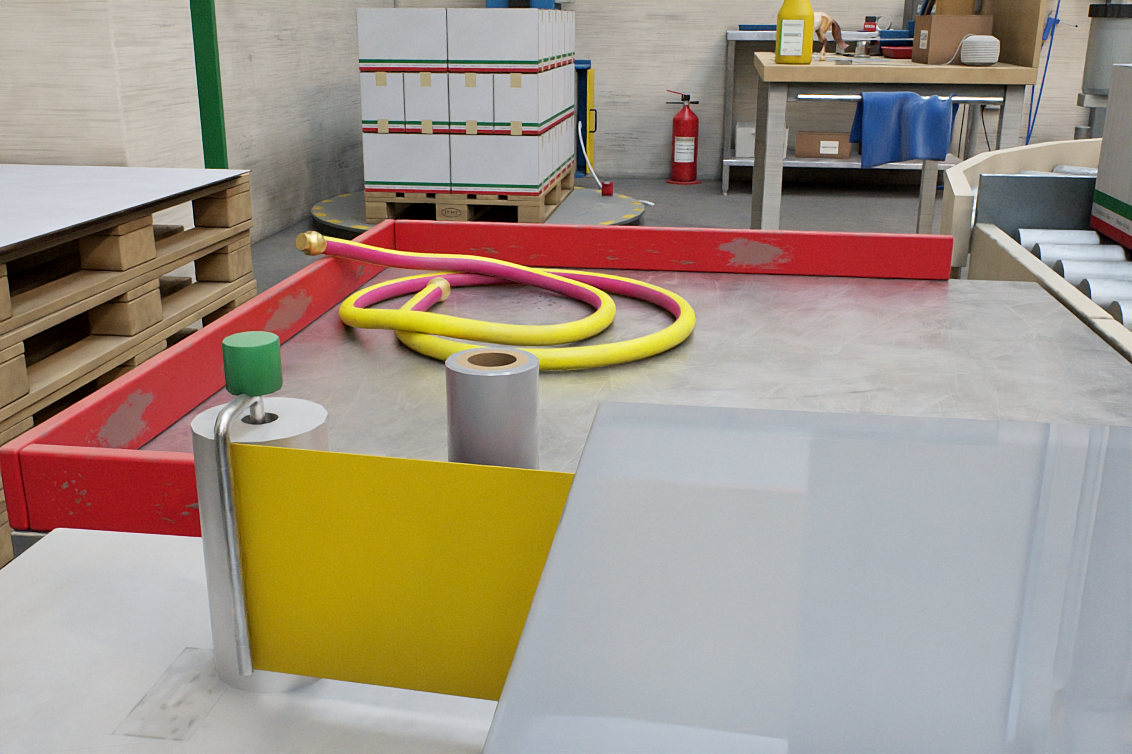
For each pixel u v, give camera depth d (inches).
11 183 104.13
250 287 119.70
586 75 254.81
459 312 40.56
